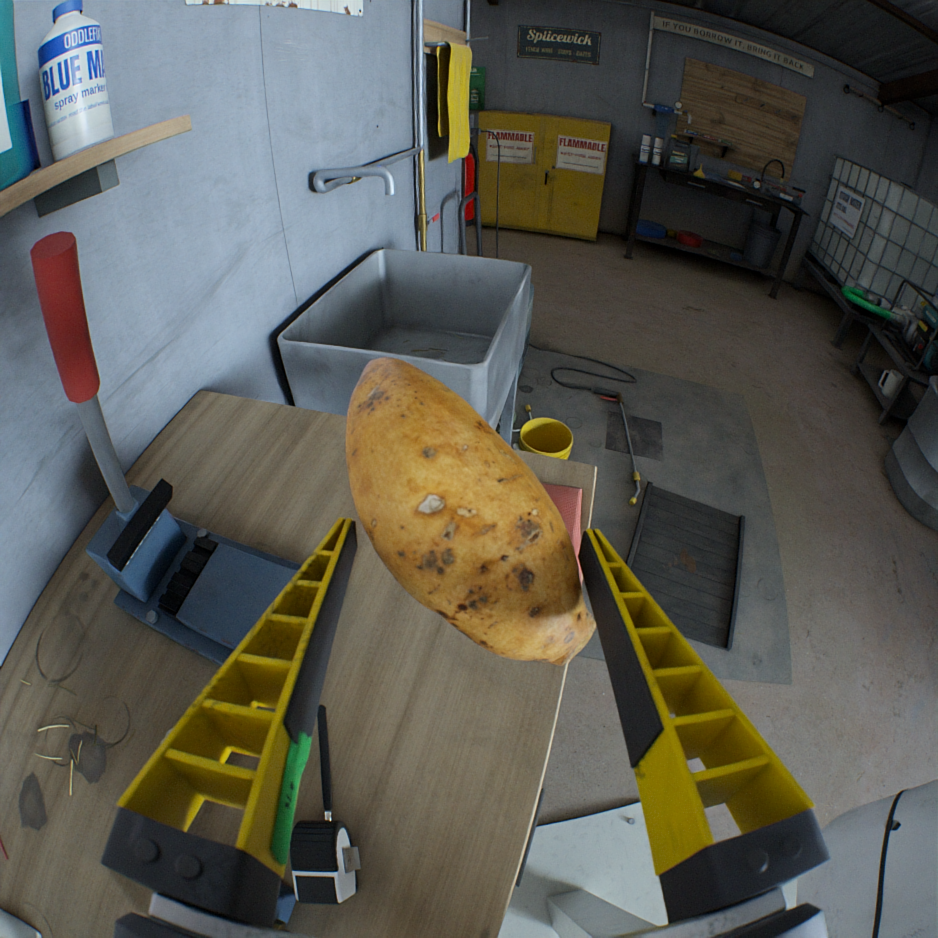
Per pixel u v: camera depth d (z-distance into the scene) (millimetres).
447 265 1164
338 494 555
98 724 323
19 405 359
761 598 1406
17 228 281
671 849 59
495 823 312
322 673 97
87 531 492
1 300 295
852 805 834
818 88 2140
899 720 992
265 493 552
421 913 251
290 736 73
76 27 148
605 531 1615
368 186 1075
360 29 732
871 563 1476
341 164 917
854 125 2216
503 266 1127
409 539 116
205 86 455
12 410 350
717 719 75
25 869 168
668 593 1427
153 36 311
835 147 2468
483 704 389
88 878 199
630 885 804
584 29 2520
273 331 882
